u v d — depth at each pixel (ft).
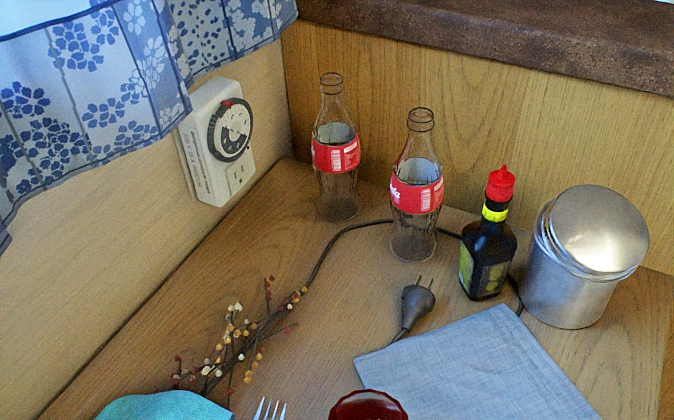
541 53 1.744
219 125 1.770
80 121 1.241
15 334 1.506
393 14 1.888
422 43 1.908
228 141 1.833
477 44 1.820
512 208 2.237
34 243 1.473
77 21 1.142
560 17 1.759
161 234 1.932
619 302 1.836
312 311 1.838
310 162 2.605
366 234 2.081
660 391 1.615
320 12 2.014
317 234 2.087
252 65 2.116
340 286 1.909
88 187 1.580
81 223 1.597
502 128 2.025
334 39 2.110
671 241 2.005
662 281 1.893
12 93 1.120
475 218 2.128
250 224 2.132
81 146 1.287
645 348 1.711
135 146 1.379
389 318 1.811
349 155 1.912
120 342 1.770
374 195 2.233
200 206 2.087
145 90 1.308
